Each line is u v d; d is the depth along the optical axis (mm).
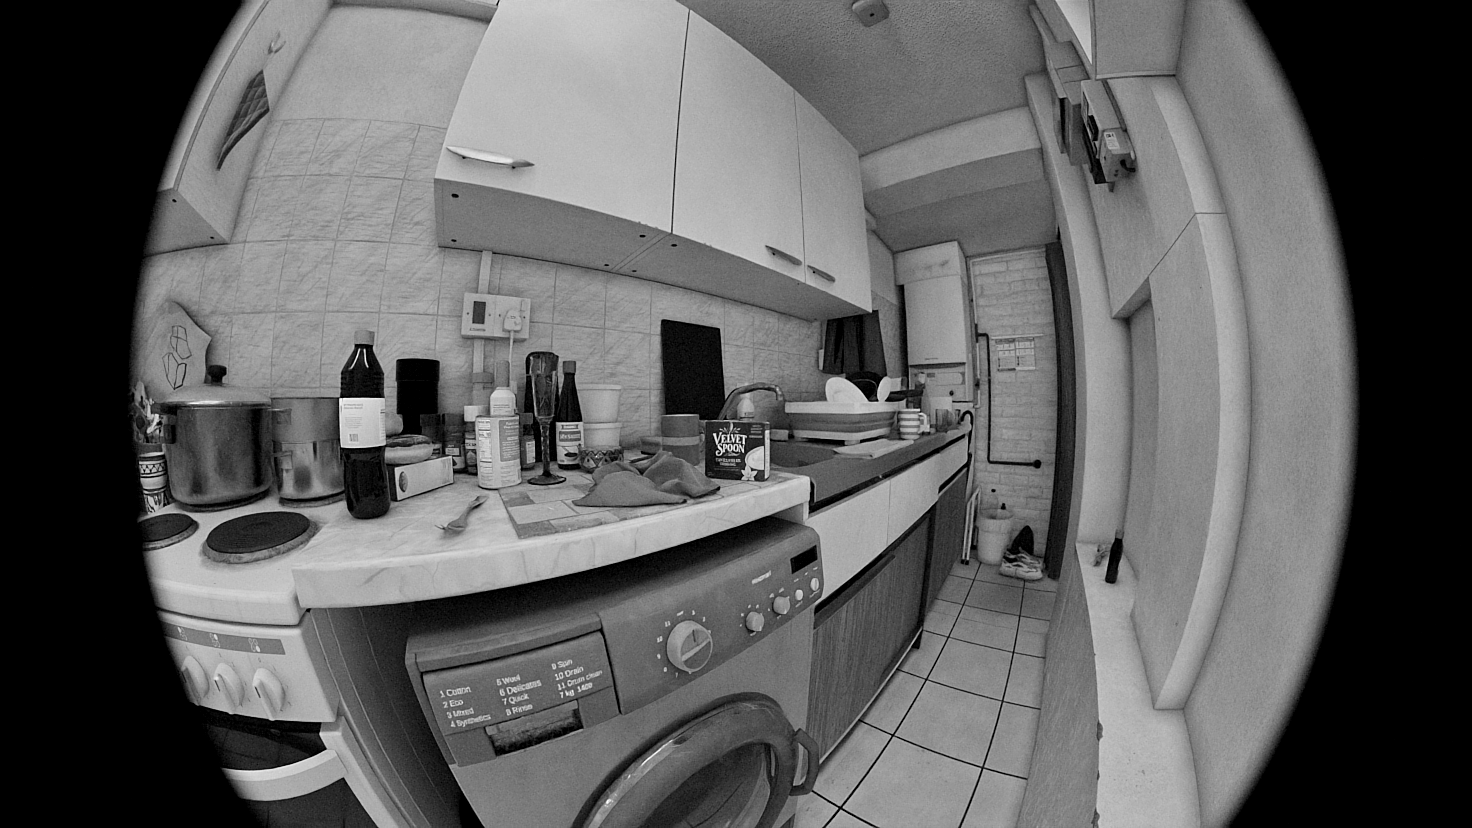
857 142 1634
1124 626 424
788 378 1516
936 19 797
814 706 691
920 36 896
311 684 98
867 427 1118
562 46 502
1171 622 246
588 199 589
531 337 792
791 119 1056
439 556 229
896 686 1120
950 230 2008
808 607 568
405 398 504
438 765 326
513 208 543
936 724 879
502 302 693
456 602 277
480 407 546
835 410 1109
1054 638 914
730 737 368
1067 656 632
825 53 1076
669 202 721
